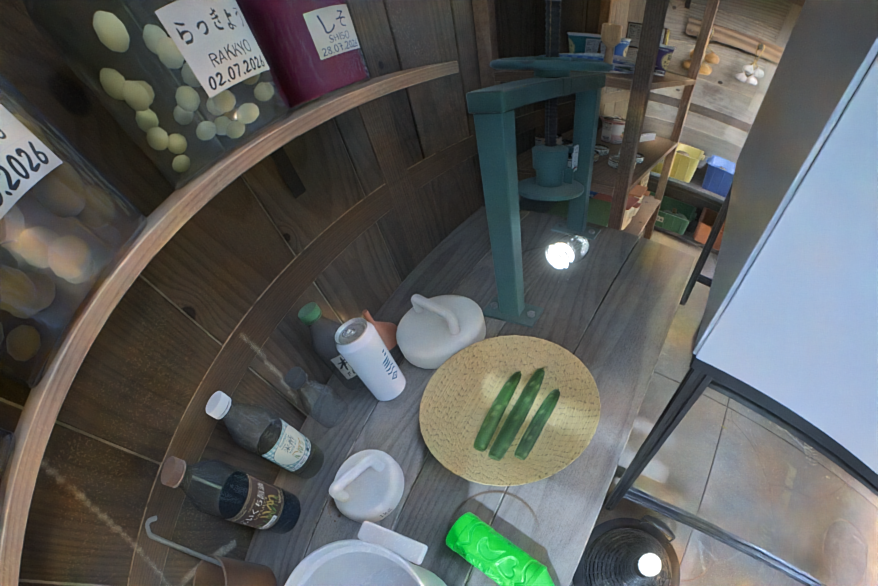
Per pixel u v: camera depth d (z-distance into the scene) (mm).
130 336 128
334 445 534
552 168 293
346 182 246
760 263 207
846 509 1266
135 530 267
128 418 190
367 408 537
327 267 369
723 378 411
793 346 287
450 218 531
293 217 229
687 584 1245
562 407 531
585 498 529
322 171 190
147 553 299
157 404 229
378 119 154
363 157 218
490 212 308
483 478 492
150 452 251
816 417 372
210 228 127
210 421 338
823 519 1262
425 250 549
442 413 516
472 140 341
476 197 536
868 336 203
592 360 542
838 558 1254
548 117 185
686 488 1264
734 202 352
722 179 766
